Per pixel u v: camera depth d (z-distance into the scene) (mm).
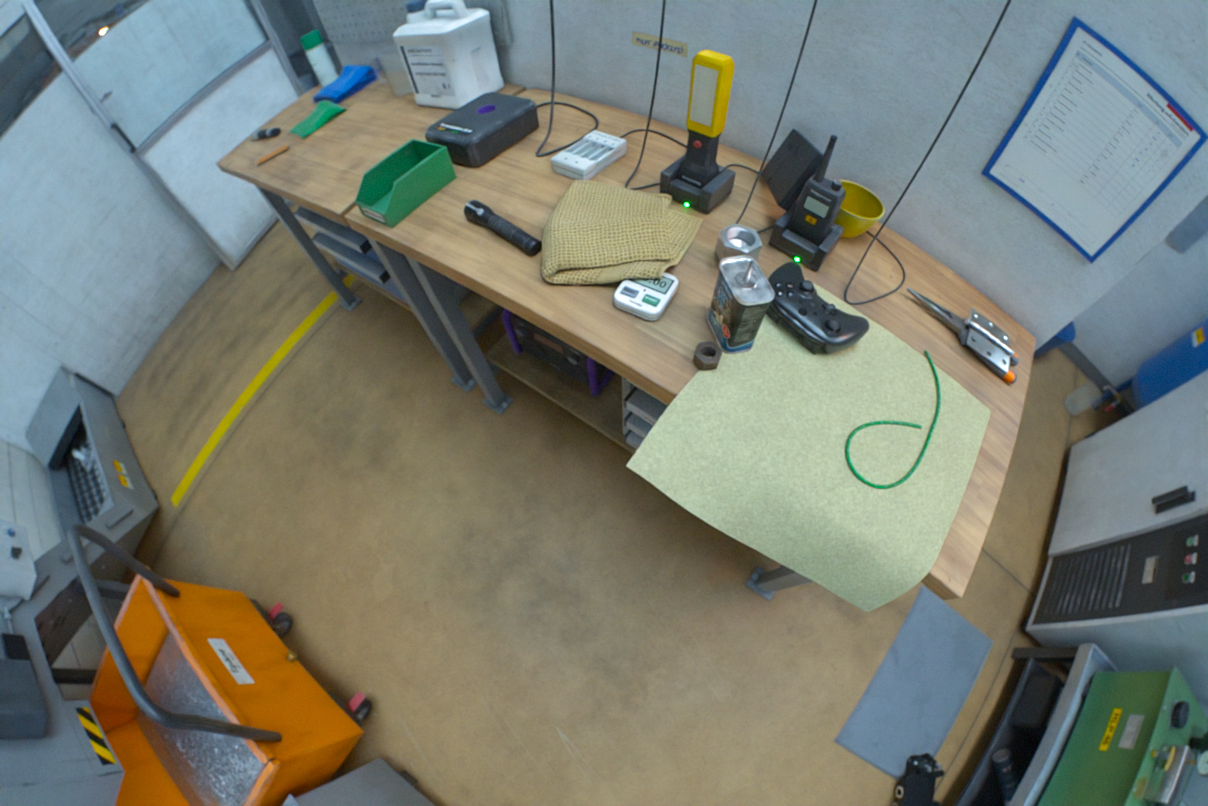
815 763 1205
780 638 1315
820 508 517
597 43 620
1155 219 265
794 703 1260
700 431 543
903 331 590
